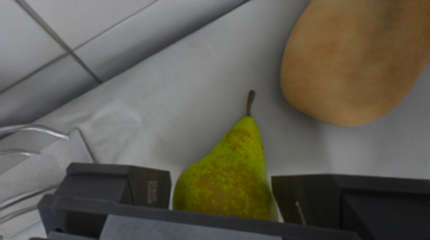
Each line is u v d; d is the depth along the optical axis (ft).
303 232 0.178
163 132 0.700
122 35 0.718
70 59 0.717
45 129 0.656
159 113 0.725
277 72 0.658
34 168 0.779
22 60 0.643
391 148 0.530
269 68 0.669
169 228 0.202
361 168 0.533
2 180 0.801
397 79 0.460
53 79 0.766
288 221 0.386
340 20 0.510
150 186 0.374
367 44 0.487
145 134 0.715
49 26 0.582
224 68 0.710
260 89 0.657
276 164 0.583
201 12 0.779
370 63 0.470
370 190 0.205
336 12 0.523
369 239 0.183
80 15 0.590
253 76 0.675
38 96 0.812
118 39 0.726
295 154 0.579
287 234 0.178
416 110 0.540
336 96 0.486
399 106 0.551
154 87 0.761
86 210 0.239
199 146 0.655
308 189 0.284
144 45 0.807
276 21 0.710
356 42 0.493
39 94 0.804
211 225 0.196
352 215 0.201
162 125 0.709
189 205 0.464
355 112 0.481
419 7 0.471
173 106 0.719
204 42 0.761
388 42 0.467
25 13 0.528
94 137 0.765
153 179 0.396
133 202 0.294
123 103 0.775
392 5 0.499
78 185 0.293
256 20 0.731
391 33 0.471
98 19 0.624
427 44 0.465
